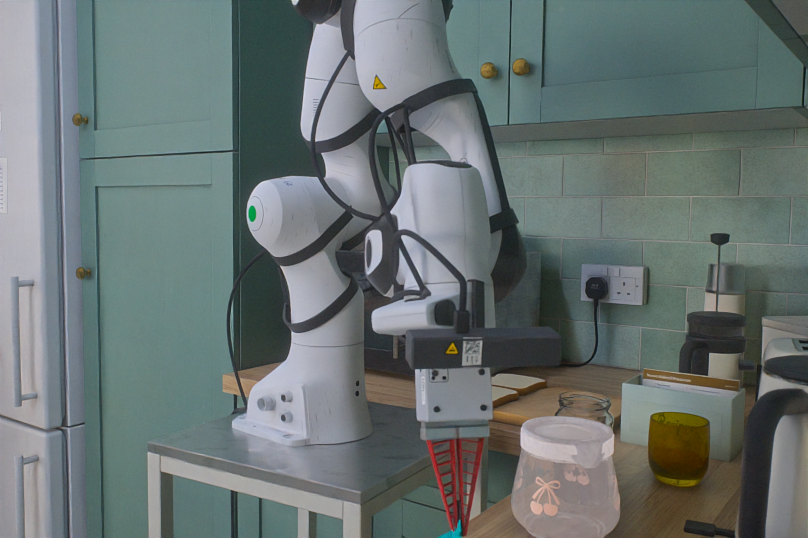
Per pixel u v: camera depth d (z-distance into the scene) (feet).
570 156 5.968
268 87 5.716
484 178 2.813
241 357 5.638
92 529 6.791
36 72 6.327
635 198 5.687
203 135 5.640
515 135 5.745
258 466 3.286
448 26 5.342
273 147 5.791
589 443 2.670
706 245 5.410
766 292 5.205
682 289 5.524
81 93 6.522
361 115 3.510
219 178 5.563
